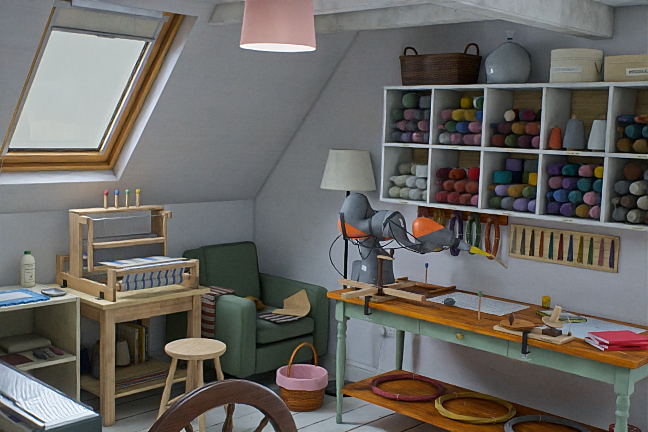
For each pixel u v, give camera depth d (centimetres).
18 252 443.8
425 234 373.5
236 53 443.2
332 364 520.1
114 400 422.5
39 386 251.0
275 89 486.8
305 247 534.1
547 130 380.0
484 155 402.0
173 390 481.5
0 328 437.1
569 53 367.8
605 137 362.0
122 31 402.8
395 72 471.9
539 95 406.5
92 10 381.7
